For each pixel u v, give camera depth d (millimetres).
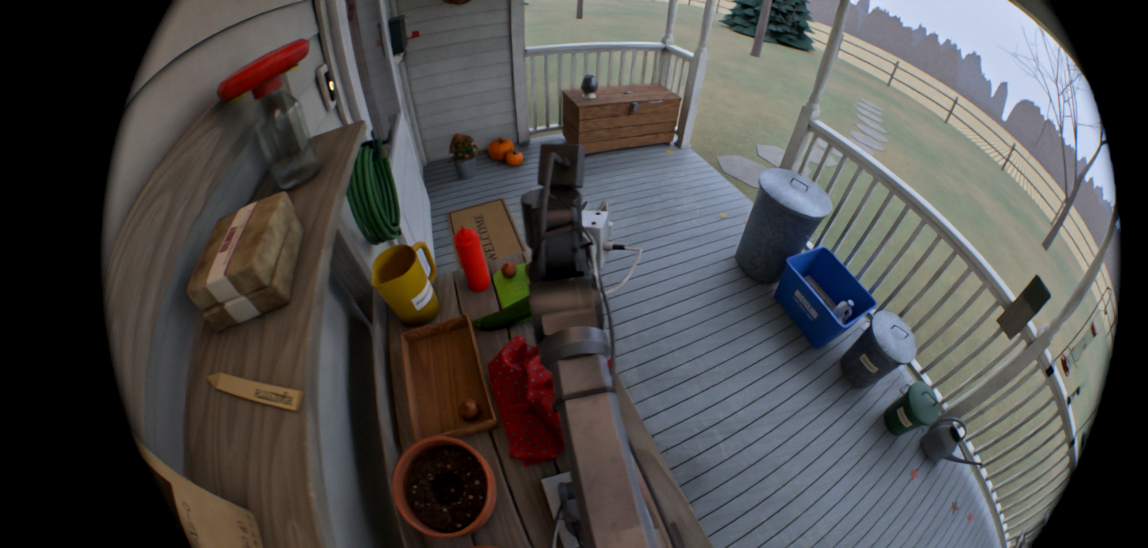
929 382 1436
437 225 2239
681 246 2258
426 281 687
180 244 157
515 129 2973
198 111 193
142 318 81
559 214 289
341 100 794
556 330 257
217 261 183
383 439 476
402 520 393
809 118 1848
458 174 2607
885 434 1362
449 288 804
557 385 237
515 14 2220
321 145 441
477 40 2265
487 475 410
